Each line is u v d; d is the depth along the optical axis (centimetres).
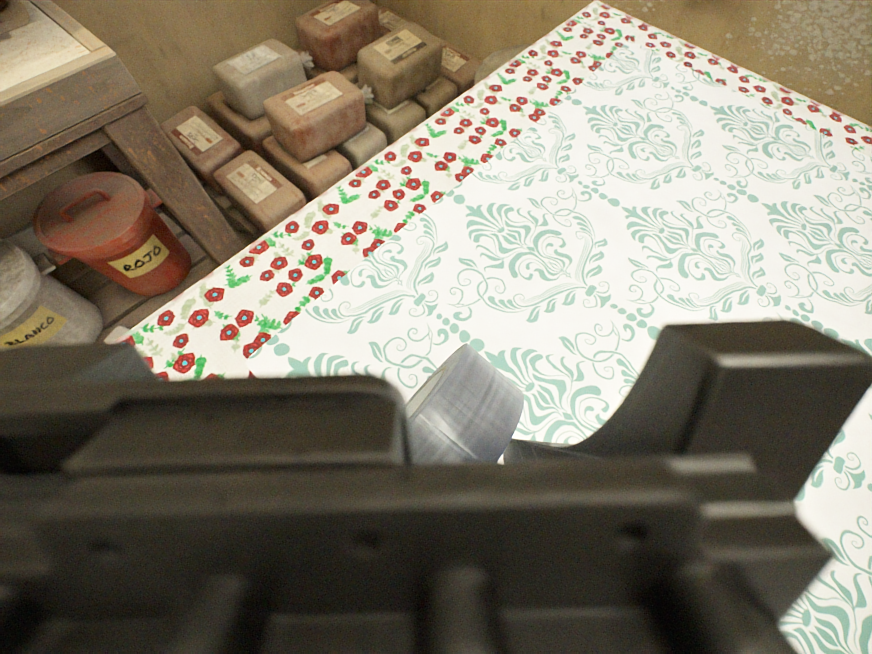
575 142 37.6
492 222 32.7
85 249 88.0
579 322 29.0
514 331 28.5
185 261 115.1
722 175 36.4
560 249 31.6
